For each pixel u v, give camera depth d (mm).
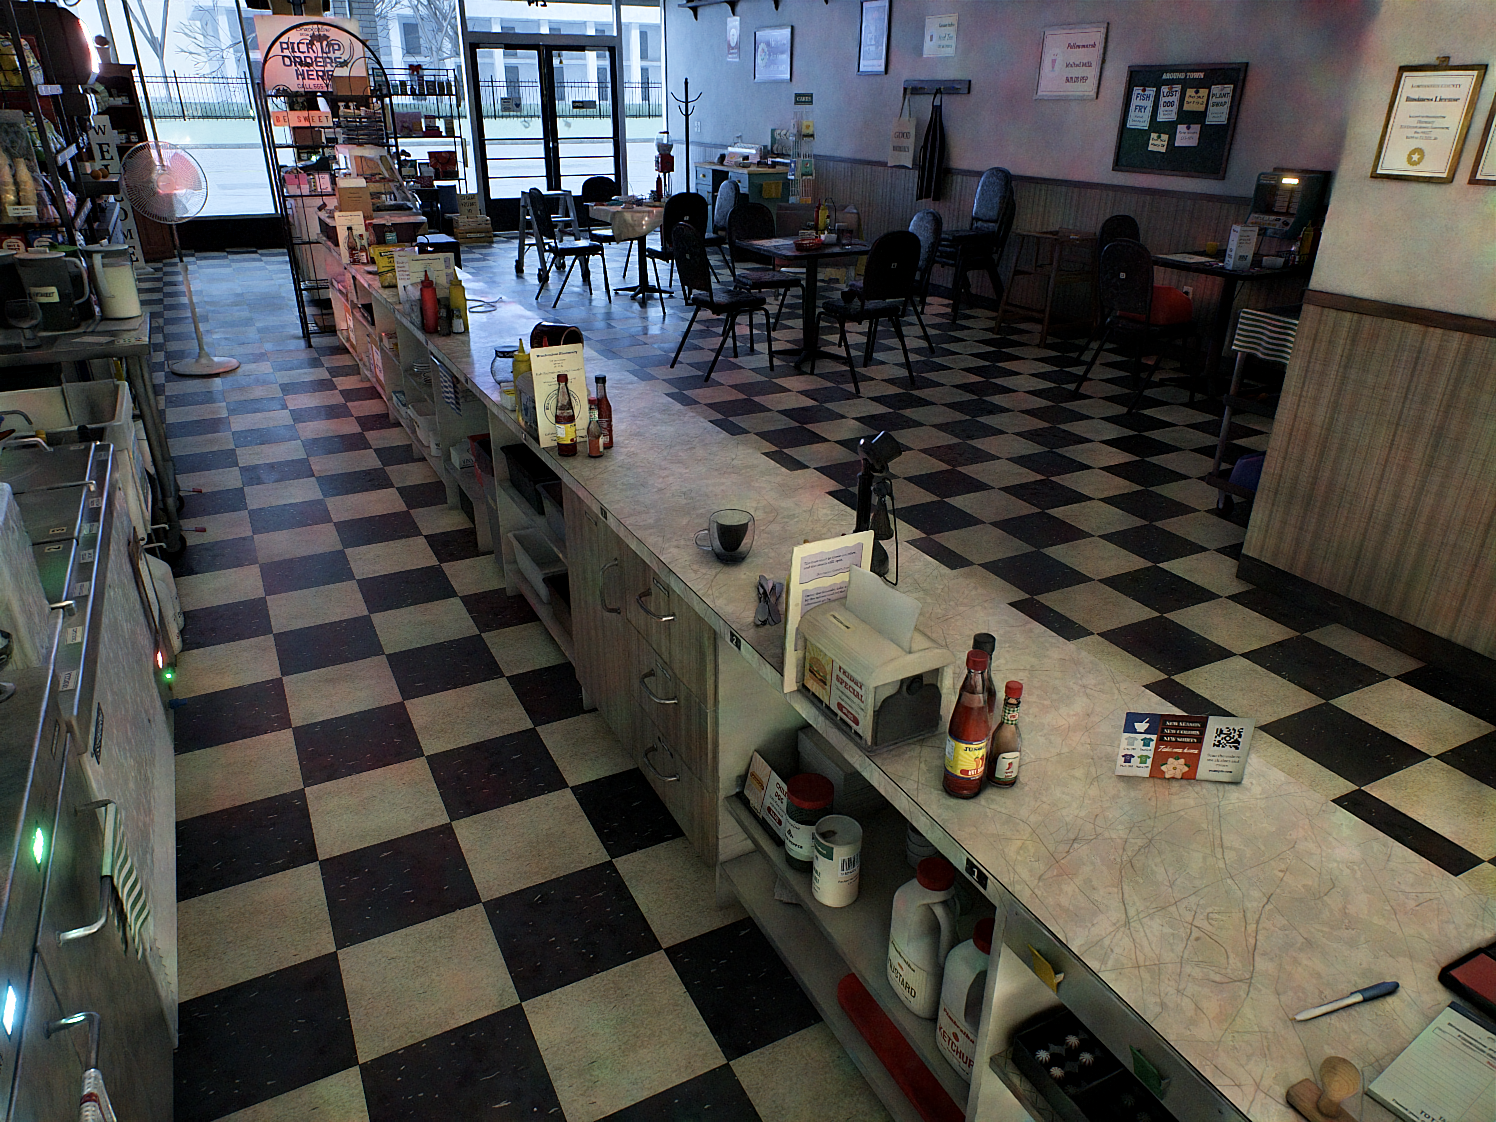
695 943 2137
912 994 1597
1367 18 5340
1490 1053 1008
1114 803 1368
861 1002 1826
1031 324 7820
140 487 2984
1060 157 7342
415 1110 1790
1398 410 3127
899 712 1450
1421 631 3194
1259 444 5173
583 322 7834
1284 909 1194
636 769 2682
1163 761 1410
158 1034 1640
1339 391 3279
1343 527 3354
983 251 7729
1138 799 1376
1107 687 1634
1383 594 3279
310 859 2367
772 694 2053
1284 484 3513
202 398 5861
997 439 5238
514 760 2716
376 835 2443
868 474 1937
